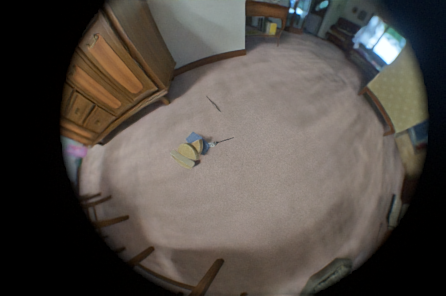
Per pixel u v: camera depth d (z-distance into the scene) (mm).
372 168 304
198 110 540
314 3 1636
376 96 444
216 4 352
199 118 515
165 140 448
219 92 604
